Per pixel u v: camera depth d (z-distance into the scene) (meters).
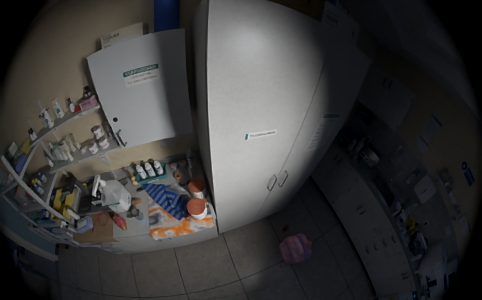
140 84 0.484
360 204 1.371
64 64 0.261
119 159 0.962
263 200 1.199
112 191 0.694
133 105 0.535
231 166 0.668
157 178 1.048
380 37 0.603
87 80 0.446
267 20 0.256
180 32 0.395
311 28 0.289
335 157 1.679
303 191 2.173
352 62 0.424
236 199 0.969
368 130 1.522
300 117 0.590
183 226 0.859
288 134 0.648
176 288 1.101
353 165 1.423
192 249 1.471
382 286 0.713
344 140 1.691
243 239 1.626
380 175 1.343
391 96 0.876
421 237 0.499
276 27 0.276
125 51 0.347
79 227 0.574
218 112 0.435
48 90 0.257
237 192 0.893
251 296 1.132
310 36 0.312
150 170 1.006
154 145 1.033
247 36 0.283
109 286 0.820
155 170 1.129
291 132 0.646
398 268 0.594
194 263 1.356
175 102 0.625
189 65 0.718
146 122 0.629
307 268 1.354
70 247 0.878
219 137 0.513
